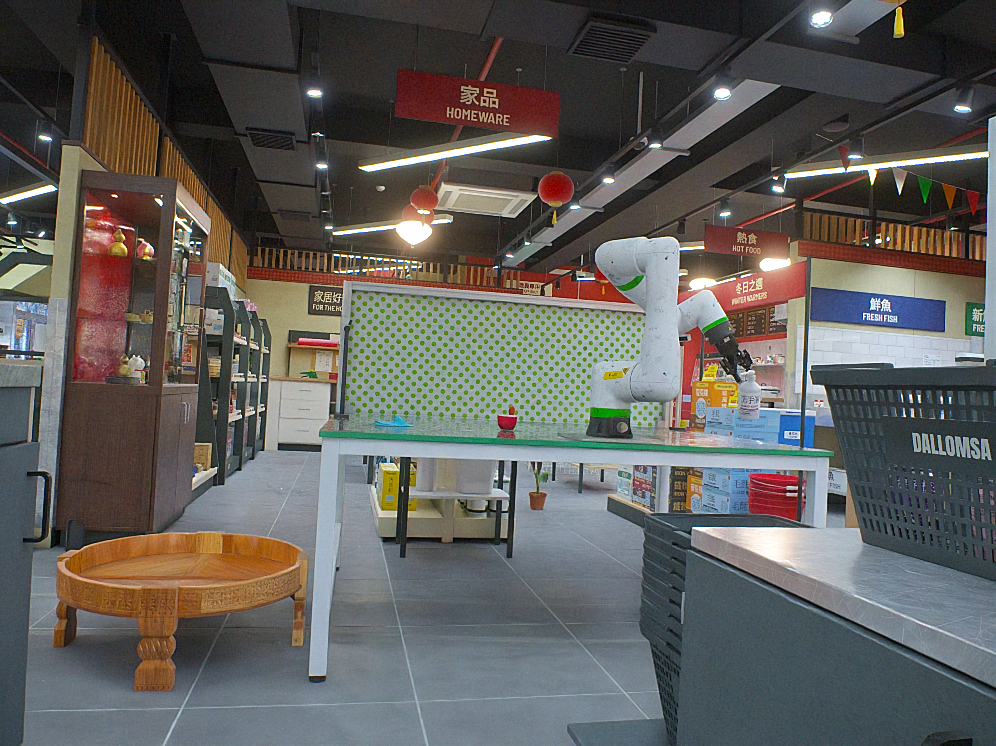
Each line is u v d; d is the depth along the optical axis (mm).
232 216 7897
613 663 2282
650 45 3497
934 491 969
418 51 4946
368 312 3330
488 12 3273
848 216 6533
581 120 6045
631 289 2376
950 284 6731
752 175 6851
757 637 873
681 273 10057
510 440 2121
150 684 1883
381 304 3342
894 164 5090
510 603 2879
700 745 988
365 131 6060
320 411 8589
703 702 988
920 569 852
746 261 11605
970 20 3480
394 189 8509
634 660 2318
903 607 681
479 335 3429
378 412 3328
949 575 826
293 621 2291
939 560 879
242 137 5055
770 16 3389
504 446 2127
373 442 2053
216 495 5064
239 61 3870
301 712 1820
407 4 3239
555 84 5363
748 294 3927
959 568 851
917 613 663
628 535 4443
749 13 3365
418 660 2220
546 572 3413
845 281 6475
